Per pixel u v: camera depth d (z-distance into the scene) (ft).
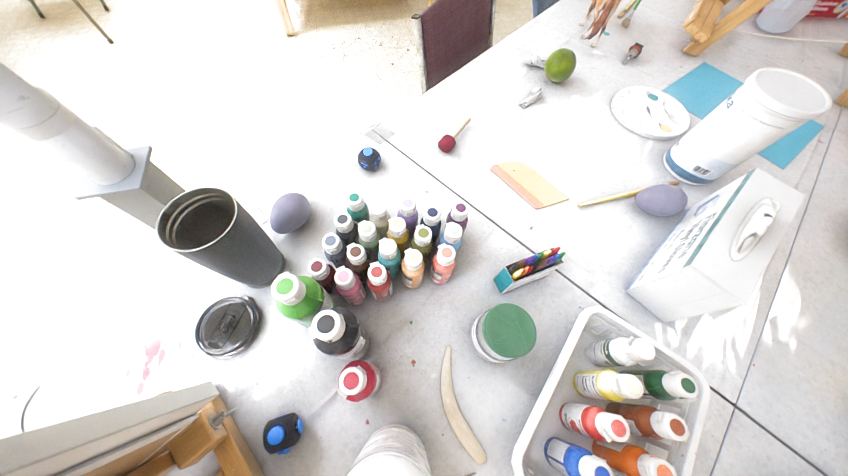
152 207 2.516
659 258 1.538
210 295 1.504
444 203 1.806
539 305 1.524
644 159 2.018
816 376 1.399
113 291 3.846
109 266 4.003
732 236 1.275
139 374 1.329
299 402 1.296
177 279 1.538
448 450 1.228
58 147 1.869
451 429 1.262
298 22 6.906
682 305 1.352
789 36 2.802
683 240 1.472
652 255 1.661
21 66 5.905
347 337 1.023
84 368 1.335
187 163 4.866
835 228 1.796
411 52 6.470
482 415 1.289
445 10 2.403
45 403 1.268
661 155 2.040
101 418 0.620
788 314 1.537
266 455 1.205
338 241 1.312
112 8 6.978
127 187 2.207
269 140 5.151
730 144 1.629
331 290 1.411
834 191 1.931
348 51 6.426
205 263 1.124
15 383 1.299
